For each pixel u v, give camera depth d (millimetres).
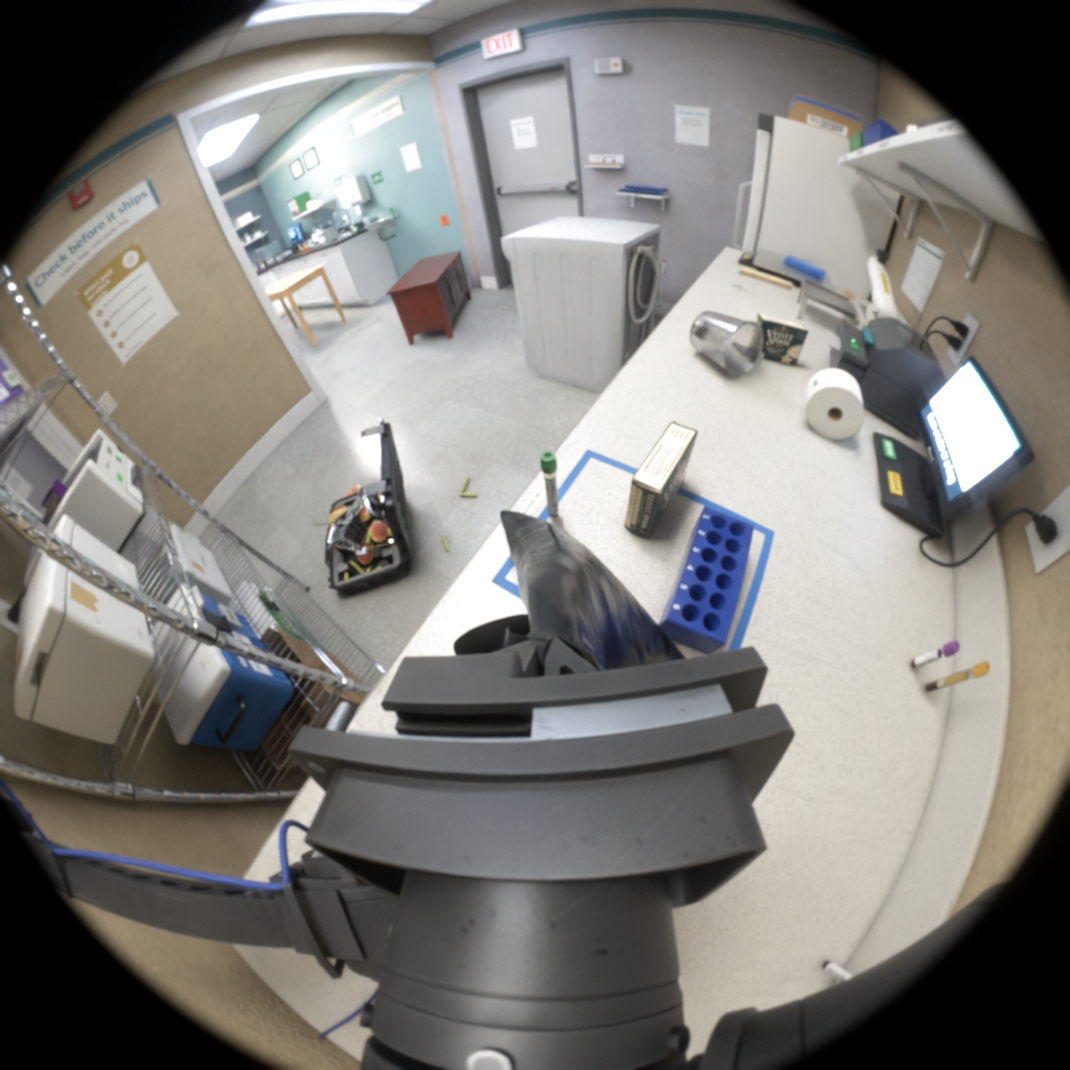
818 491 399
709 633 285
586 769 50
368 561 1401
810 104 348
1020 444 130
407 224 2708
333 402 2272
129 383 1007
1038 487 126
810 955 105
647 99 988
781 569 353
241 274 1295
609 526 412
